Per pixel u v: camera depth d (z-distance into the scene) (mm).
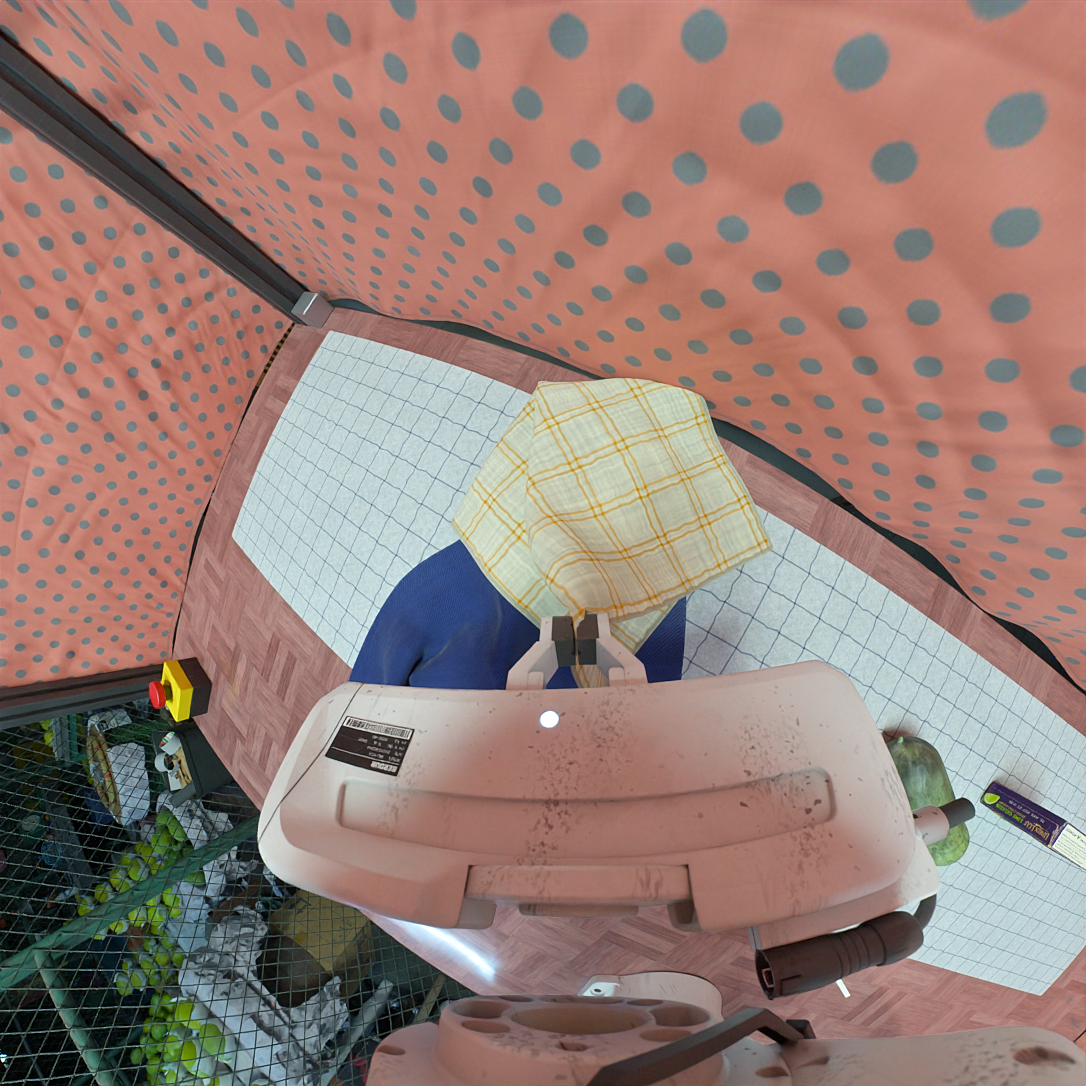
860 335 107
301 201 167
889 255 69
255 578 358
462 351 311
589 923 234
